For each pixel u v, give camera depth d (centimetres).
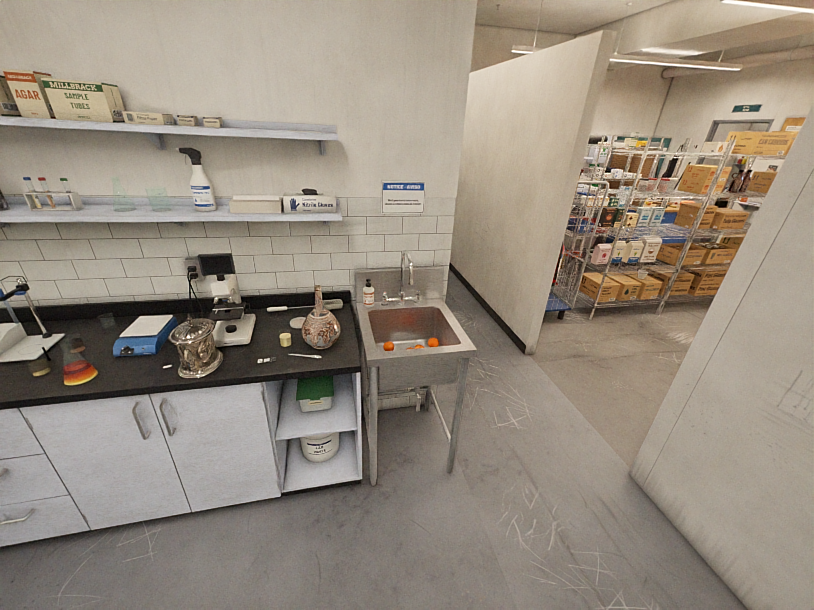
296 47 149.7
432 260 207.9
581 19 518.0
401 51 158.2
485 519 185.8
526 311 314.8
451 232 202.4
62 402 131.5
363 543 172.8
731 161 774.8
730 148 329.0
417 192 187.6
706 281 408.1
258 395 150.8
